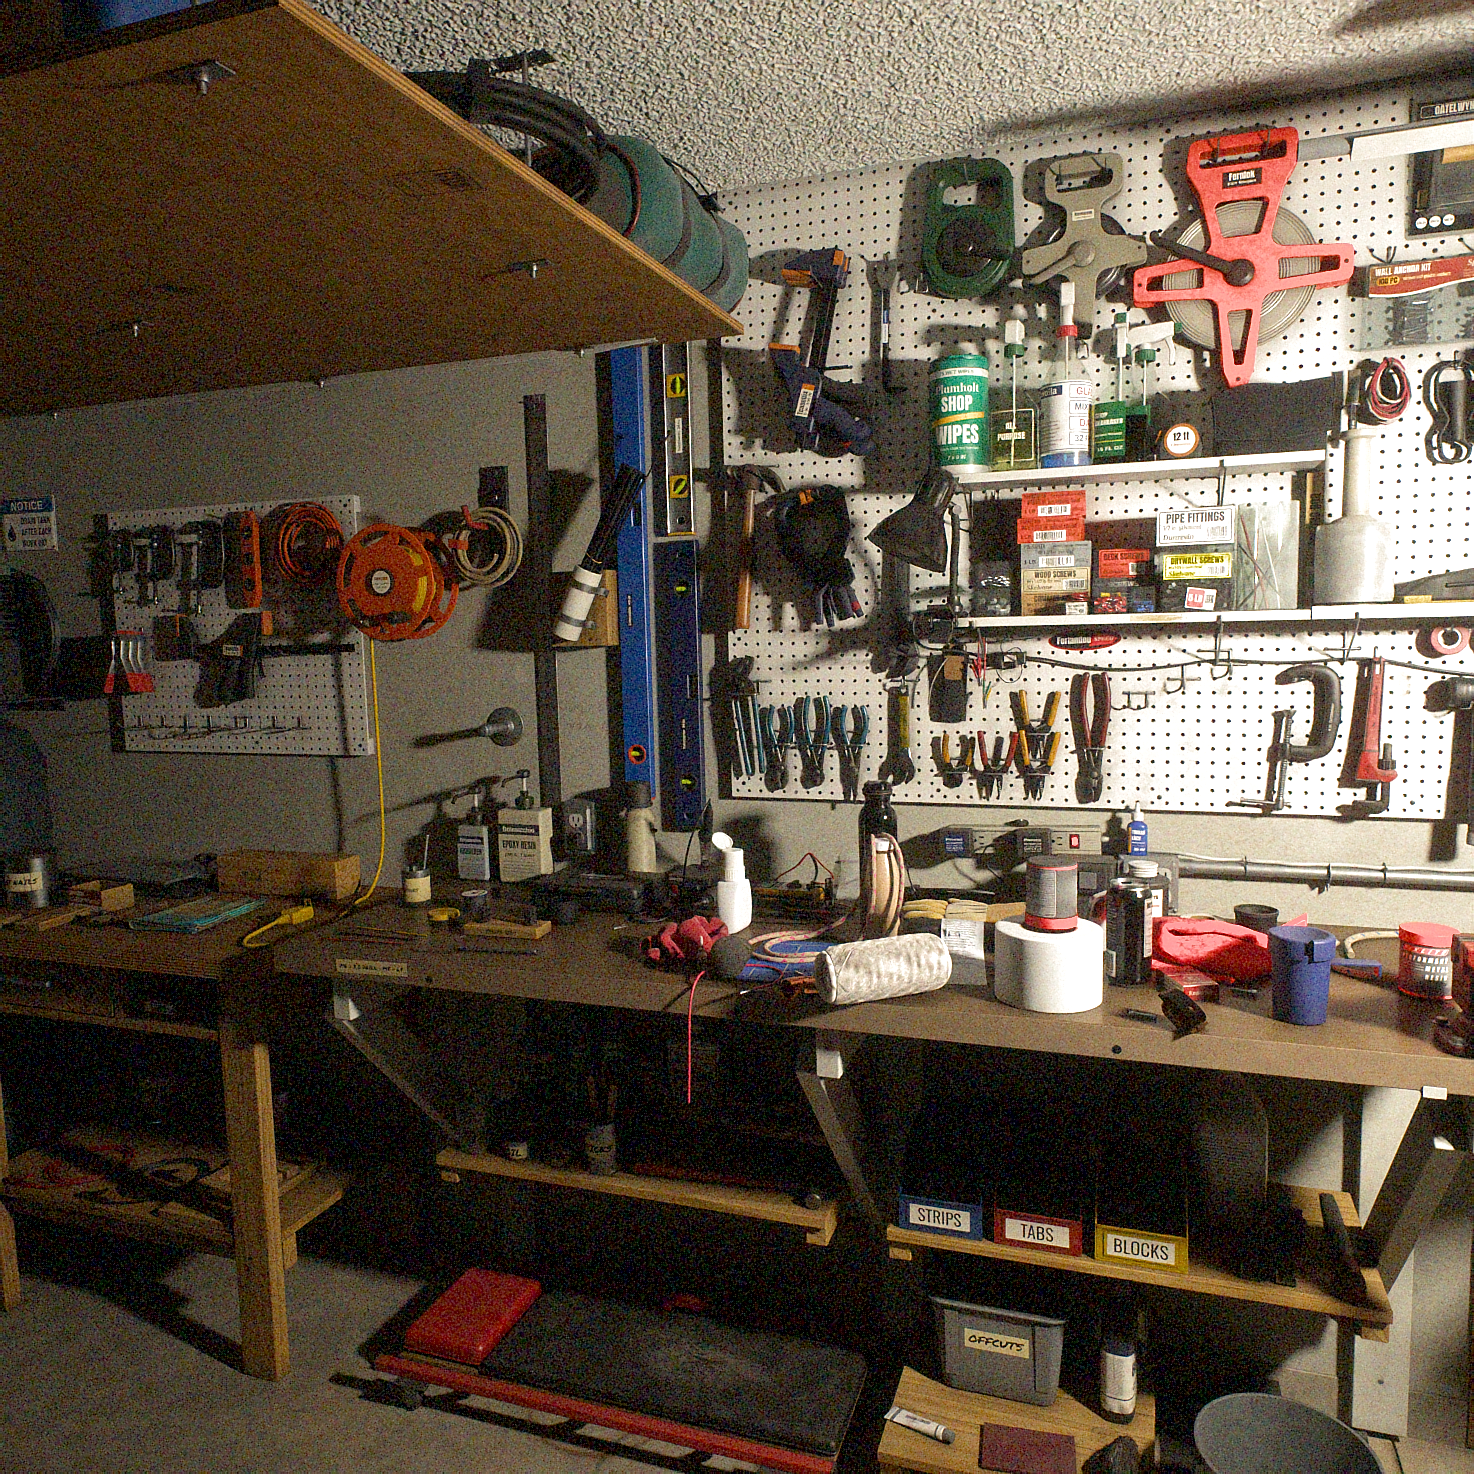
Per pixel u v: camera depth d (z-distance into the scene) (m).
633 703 2.393
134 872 2.717
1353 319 1.871
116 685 2.814
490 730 2.441
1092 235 1.957
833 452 2.193
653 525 2.364
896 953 1.632
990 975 1.759
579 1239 2.604
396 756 2.647
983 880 2.202
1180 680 2.019
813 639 2.245
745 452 2.254
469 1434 2.102
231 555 2.722
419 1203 2.700
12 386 2.463
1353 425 1.854
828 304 2.102
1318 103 1.856
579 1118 2.259
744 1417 1.995
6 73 1.110
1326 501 1.911
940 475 1.924
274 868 2.604
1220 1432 1.773
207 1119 2.804
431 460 2.532
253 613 2.728
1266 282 1.865
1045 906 1.631
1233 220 1.884
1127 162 1.963
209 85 1.115
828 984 1.607
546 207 1.490
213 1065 2.945
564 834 2.451
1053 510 1.984
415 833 2.651
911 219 2.097
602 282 1.821
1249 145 1.864
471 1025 2.652
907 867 2.195
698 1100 2.342
